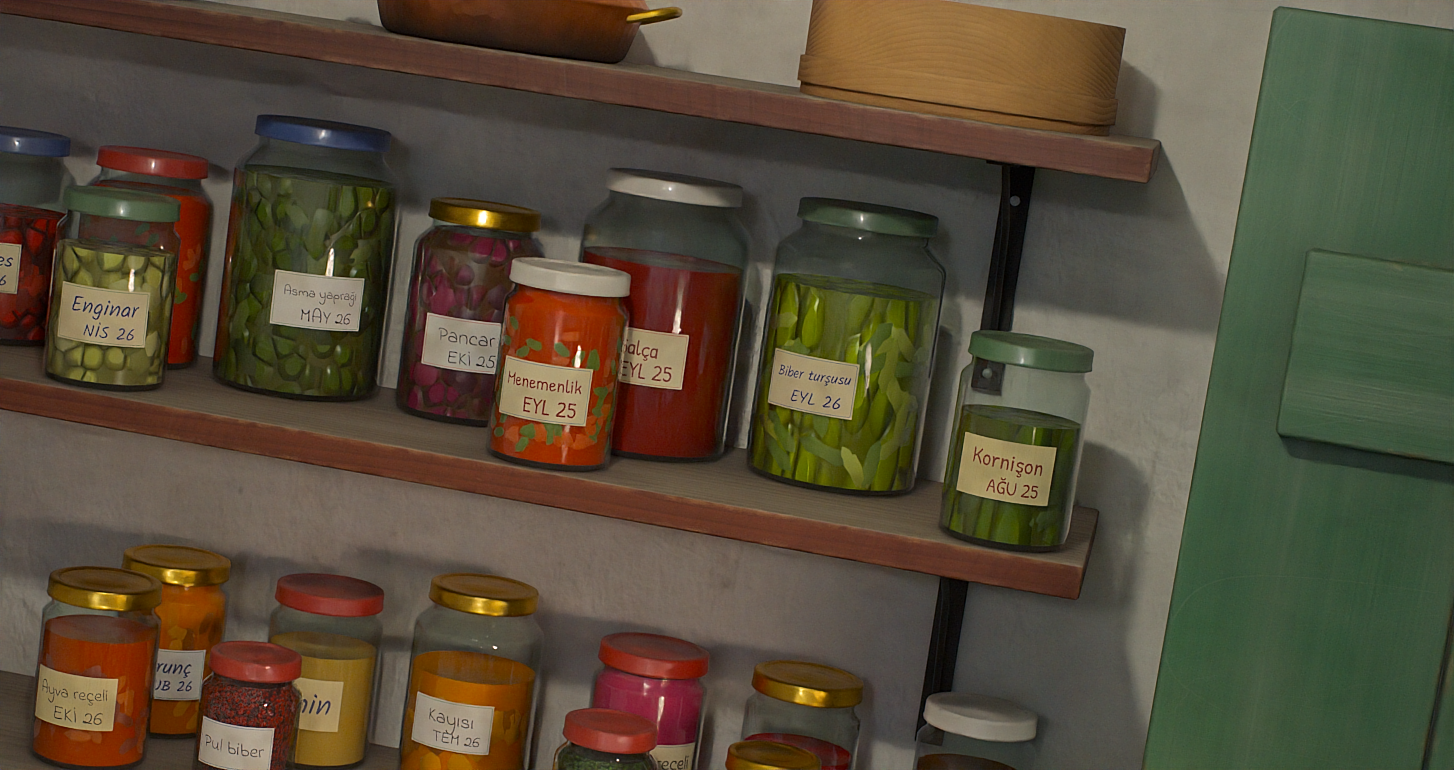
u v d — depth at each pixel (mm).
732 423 2064
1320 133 1540
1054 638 2035
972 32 1753
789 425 1911
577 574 2105
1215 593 1589
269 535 2152
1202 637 1594
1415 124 1527
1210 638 1593
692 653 2021
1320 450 1563
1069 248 1992
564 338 1823
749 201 2037
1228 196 1963
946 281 2015
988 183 1998
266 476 2146
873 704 2070
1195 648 1596
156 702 2071
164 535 2171
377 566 2138
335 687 2039
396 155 2089
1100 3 1963
